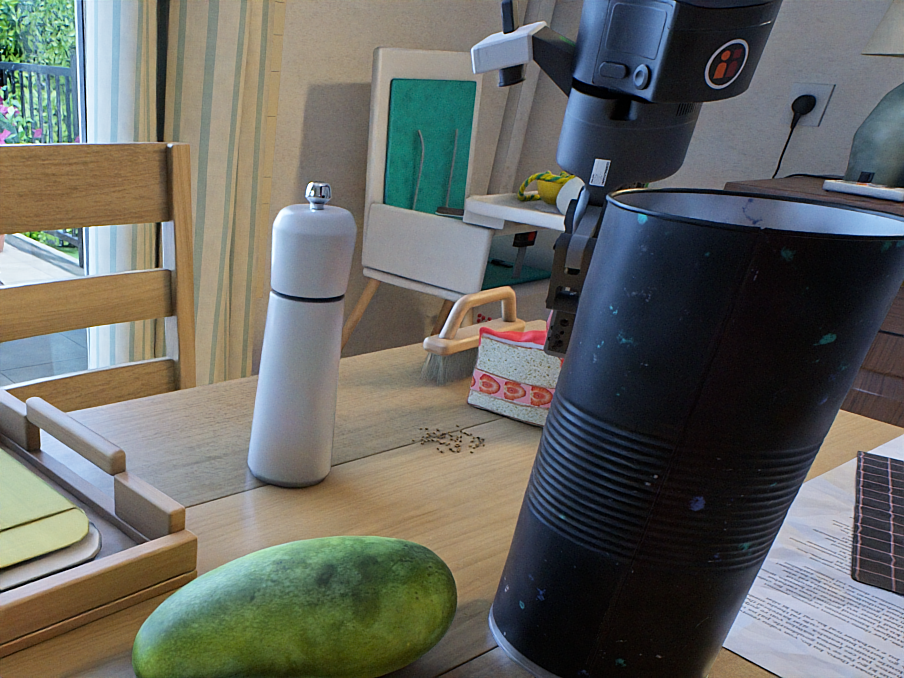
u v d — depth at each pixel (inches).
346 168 81.85
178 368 39.96
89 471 20.93
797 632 16.16
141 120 58.91
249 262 75.20
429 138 75.16
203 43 59.27
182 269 37.85
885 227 11.59
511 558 14.97
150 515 16.65
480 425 24.82
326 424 20.02
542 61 19.46
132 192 35.48
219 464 21.63
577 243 19.65
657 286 11.03
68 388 37.34
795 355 10.63
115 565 15.19
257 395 20.21
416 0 77.18
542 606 14.11
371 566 13.26
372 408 25.63
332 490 20.63
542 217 60.04
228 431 23.55
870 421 26.66
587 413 12.46
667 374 11.28
